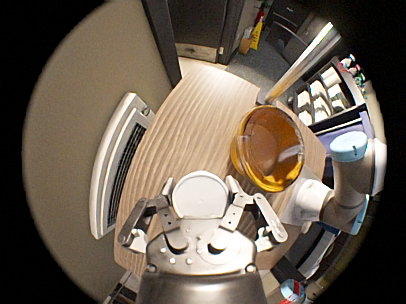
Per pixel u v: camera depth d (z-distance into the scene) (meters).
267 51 1.203
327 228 0.452
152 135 0.208
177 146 0.207
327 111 0.440
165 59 0.238
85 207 0.156
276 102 0.210
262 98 0.209
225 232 0.054
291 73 0.099
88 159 0.164
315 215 0.118
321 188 0.135
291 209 0.187
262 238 0.054
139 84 0.234
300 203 0.169
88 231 0.148
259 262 0.179
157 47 0.182
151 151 0.205
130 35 0.084
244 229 0.193
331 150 0.082
